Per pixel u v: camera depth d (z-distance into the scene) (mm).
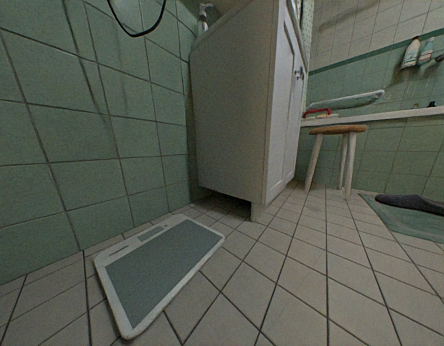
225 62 490
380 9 1123
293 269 342
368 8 1162
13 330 233
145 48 470
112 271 315
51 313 256
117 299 258
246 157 513
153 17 475
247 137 493
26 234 326
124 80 435
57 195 357
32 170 320
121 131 448
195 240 416
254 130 468
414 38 1010
